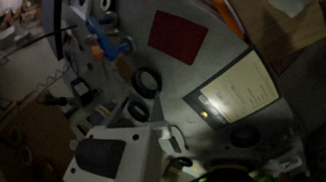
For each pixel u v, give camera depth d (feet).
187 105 0.790
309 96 1.685
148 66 0.764
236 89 0.554
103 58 0.958
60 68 2.007
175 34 0.522
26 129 0.771
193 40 0.500
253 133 0.637
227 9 1.930
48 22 1.198
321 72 1.039
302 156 0.393
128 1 0.552
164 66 0.706
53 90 1.639
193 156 1.177
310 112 1.756
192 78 0.661
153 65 0.741
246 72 0.480
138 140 0.260
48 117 1.240
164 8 0.504
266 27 0.657
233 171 0.710
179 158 1.264
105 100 1.420
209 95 0.658
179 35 0.516
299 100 2.051
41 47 1.844
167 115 0.951
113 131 0.305
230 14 1.965
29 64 1.383
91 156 0.177
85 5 0.688
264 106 0.504
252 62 0.440
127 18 0.627
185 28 0.484
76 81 1.367
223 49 0.492
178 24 0.487
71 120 1.593
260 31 0.714
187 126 0.914
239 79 0.518
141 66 0.793
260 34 0.729
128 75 0.904
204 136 0.889
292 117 0.409
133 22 0.627
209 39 0.499
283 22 0.516
